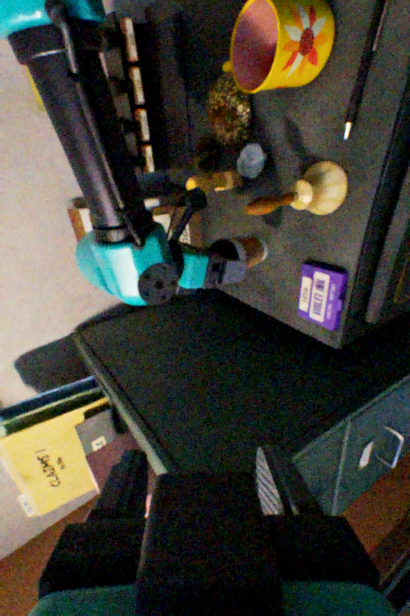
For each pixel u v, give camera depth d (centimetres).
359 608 9.2
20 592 114.0
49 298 91.6
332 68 47.7
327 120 50.3
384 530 120.1
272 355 80.3
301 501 13.5
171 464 57.5
